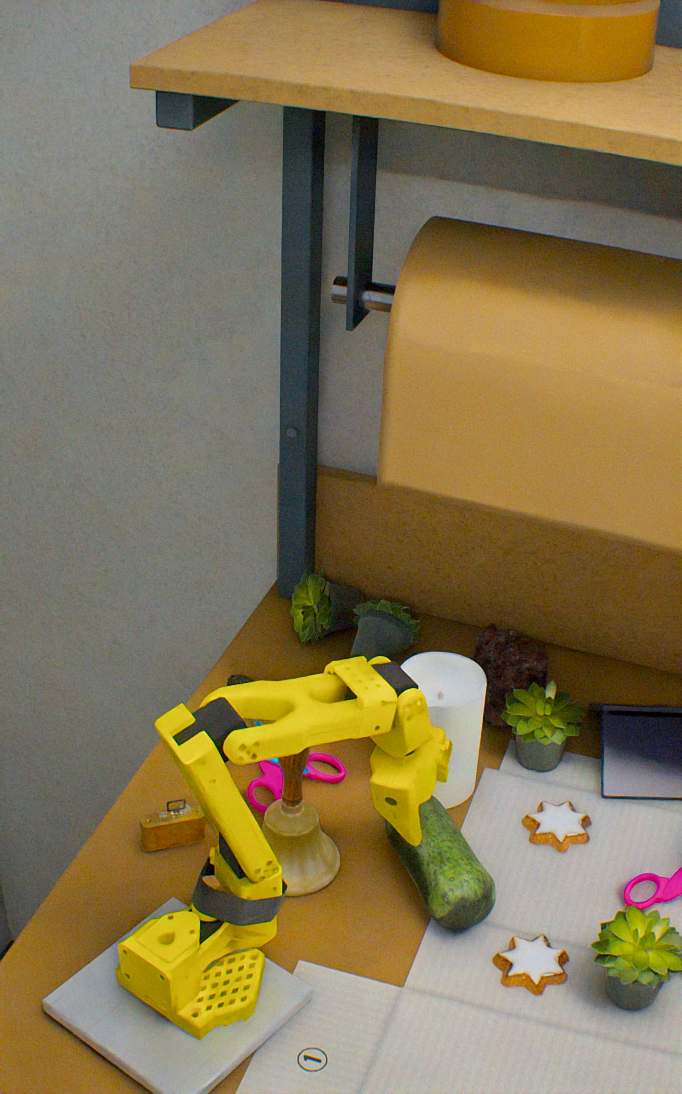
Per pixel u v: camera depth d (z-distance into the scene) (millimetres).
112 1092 1011
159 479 1584
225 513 1576
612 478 1053
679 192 1217
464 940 1142
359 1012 1079
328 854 1203
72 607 1733
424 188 1300
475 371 1054
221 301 1439
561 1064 1040
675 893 1179
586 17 958
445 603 1496
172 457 1562
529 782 1300
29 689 1838
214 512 1580
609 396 1026
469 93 946
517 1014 1080
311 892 1184
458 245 1071
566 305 1031
